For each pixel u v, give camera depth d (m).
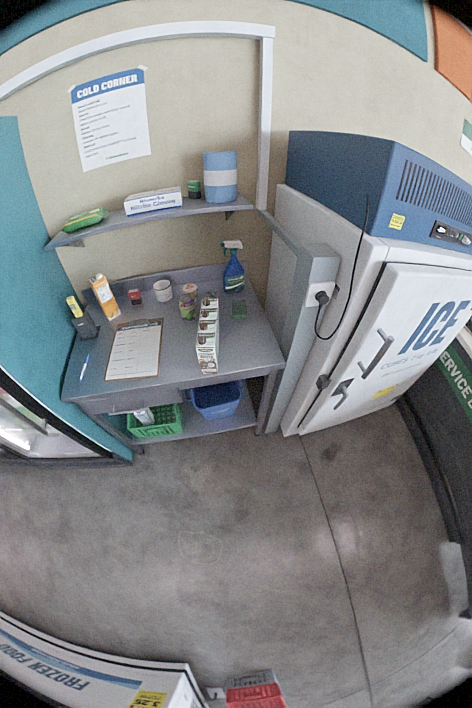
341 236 0.543
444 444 1.102
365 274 0.503
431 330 0.691
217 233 1.026
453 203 0.383
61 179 0.600
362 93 0.478
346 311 0.609
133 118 0.511
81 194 0.691
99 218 0.677
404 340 0.690
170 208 0.724
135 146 0.611
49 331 0.754
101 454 1.034
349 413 1.208
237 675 0.391
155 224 0.915
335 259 0.548
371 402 1.170
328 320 0.717
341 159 0.452
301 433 1.273
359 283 0.527
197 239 1.028
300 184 0.706
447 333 0.758
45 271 0.726
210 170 0.654
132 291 1.009
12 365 0.511
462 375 0.967
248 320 0.988
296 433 1.468
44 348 0.708
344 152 0.428
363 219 0.471
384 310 0.532
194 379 0.805
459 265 0.524
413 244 0.487
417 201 0.389
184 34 0.225
